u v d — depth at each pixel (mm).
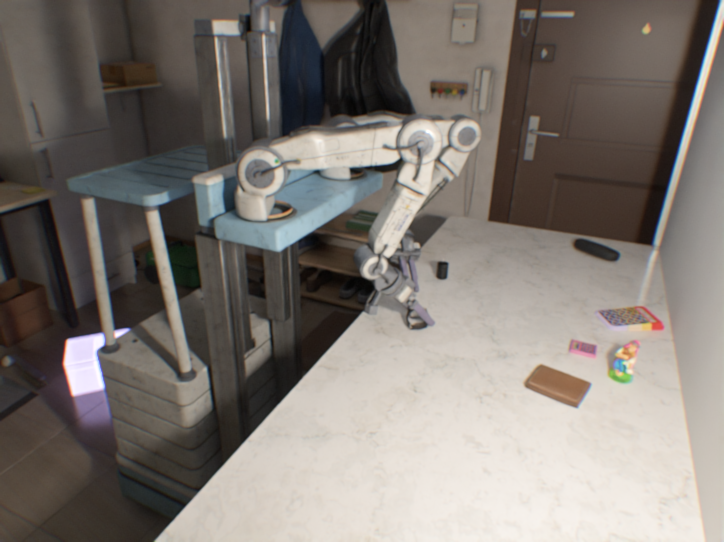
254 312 1795
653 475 915
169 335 1662
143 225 3865
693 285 1217
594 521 829
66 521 1763
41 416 2229
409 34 2668
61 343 2733
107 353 1569
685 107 2282
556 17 2363
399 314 1412
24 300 2707
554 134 2492
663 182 2428
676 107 2297
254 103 1263
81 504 1826
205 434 1571
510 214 2797
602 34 2312
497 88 2584
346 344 1278
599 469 926
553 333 1333
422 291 1535
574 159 2557
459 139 1426
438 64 2662
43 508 1809
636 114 2372
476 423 1029
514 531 811
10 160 2683
